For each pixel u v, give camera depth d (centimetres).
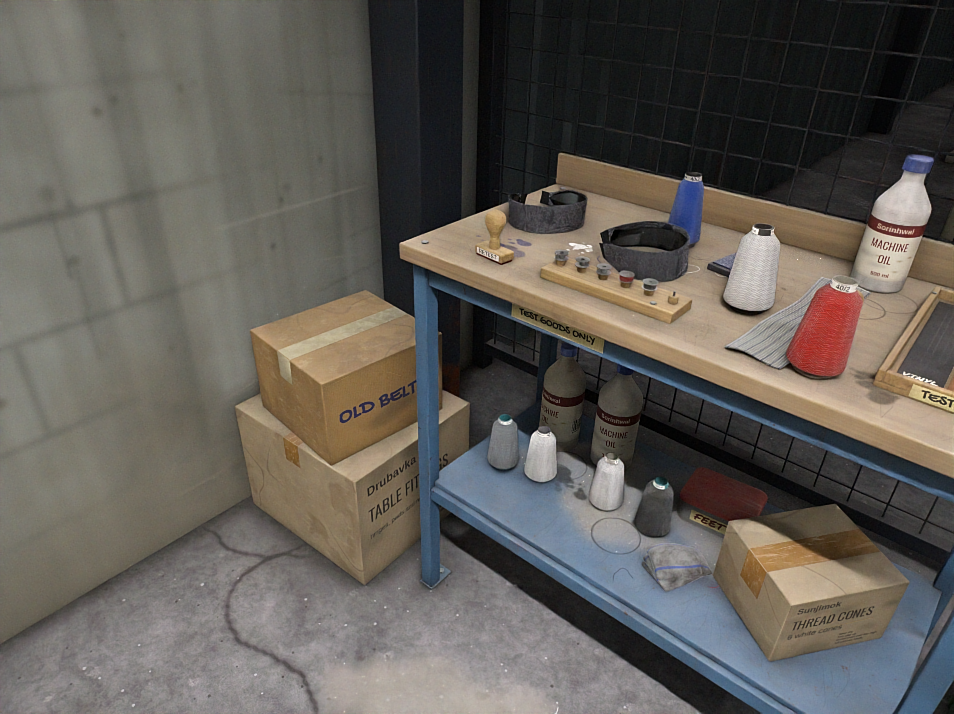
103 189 121.6
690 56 266.7
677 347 84.8
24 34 104.8
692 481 129.9
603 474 126.7
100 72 114.6
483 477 138.3
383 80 154.9
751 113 336.3
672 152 285.9
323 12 142.0
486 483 136.8
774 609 101.4
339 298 174.3
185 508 160.8
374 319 151.6
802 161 435.4
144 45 118.2
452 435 159.1
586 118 230.0
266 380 149.5
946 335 86.8
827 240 110.0
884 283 98.2
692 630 108.8
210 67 128.3
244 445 162.0
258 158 142.7
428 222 167.1
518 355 217.3
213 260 143.2
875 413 73.9
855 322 75.2
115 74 116.4
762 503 125.3
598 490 128.6
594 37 217.0
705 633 108.4
